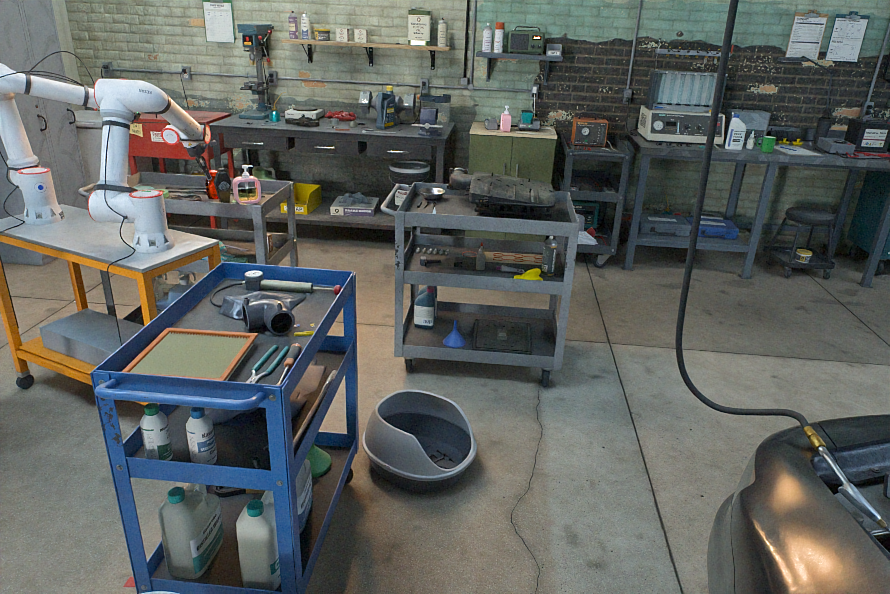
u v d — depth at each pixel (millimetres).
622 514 2376
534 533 2270
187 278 3160
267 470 1598
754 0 4560
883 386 3316
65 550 2114
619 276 4590
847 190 4922
